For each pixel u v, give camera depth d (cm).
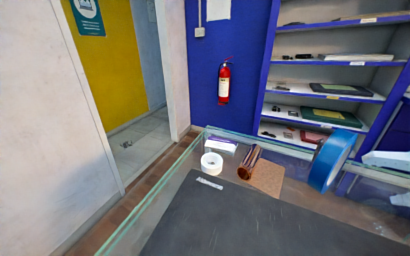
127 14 229.5
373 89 114.8
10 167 73.5
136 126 267.5
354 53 110.5
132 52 248.9
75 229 107.0
